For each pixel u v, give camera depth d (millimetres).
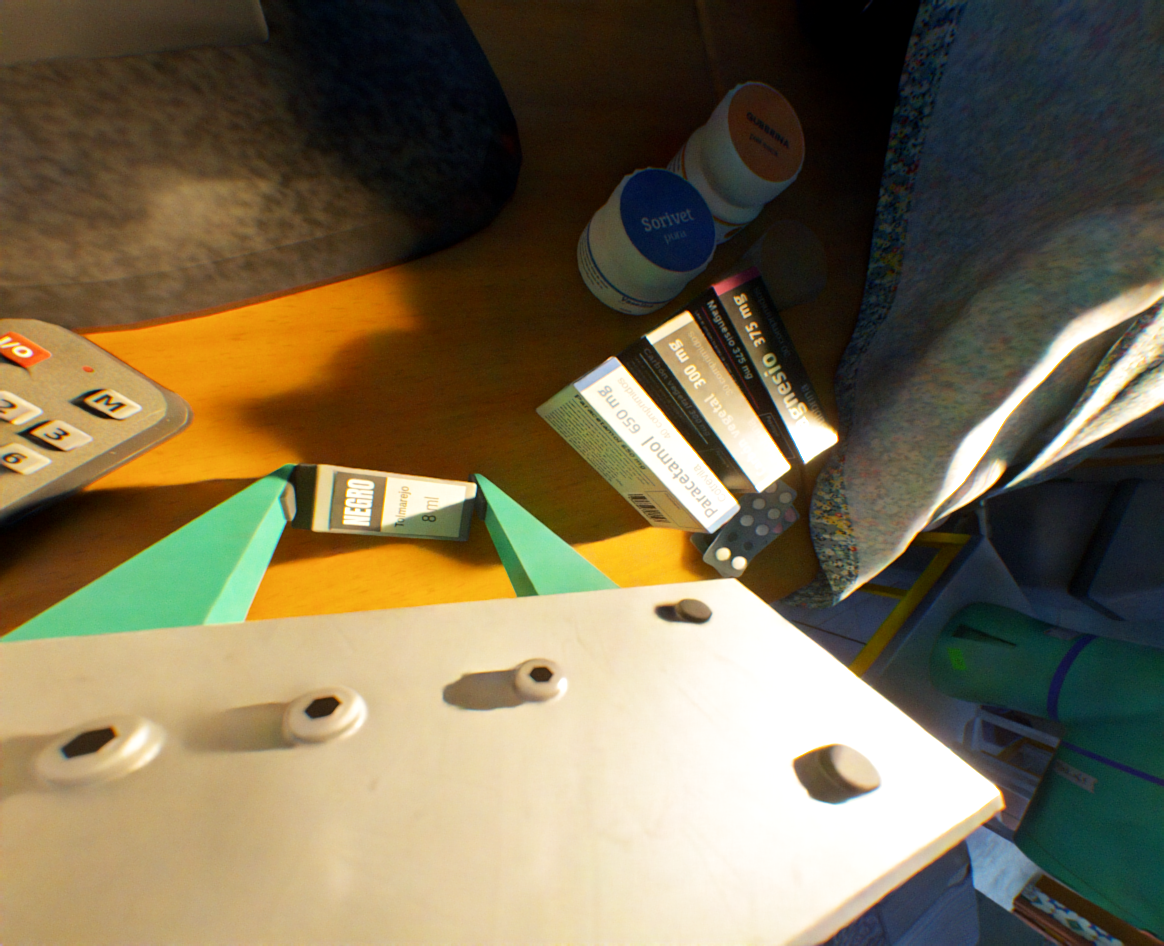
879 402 217
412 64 138
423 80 140
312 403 153
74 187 112
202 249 125
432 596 183
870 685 513
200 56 118
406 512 136
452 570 185
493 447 183
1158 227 148
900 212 221
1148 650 441
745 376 178
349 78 132
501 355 177
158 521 141
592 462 198
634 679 50
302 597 163
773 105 162
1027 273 169
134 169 116
